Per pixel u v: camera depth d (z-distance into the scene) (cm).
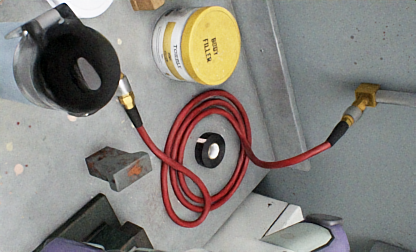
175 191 87.4
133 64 77.2
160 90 82.3
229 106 94.7
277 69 94.5
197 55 74.7
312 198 115.9
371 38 81.0
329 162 104.9
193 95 88.4
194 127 89.9
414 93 79.4
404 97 79.7
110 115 75.3
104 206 74.8
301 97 99.0
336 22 83.5
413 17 74.3
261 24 90.5
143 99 79.8
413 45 76.9
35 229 68.6
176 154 85.8
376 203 102.9
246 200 114.8
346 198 108.1
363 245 113.9
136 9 74.8
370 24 79.6
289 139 104.2
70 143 70.7
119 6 73.5
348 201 108.3
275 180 121.2
